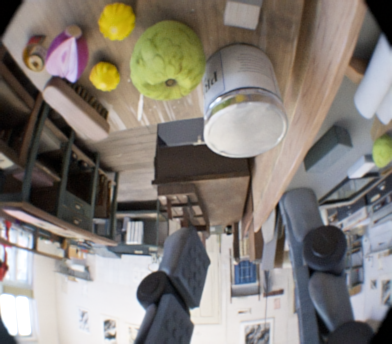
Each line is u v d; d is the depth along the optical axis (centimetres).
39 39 20.5
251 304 375.8
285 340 332.9
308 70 29.6
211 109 26.5
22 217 134.9
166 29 20.5
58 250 486.3
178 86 25.5
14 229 339.9
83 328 405.9
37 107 134.4
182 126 103.6
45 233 196.0
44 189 211.3
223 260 415.7
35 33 20.0
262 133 28.9
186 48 21.2
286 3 20.2
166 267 6.6
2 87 92.1
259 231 142.6
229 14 22.2
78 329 405.9
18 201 121.3
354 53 23.6
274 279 382.8
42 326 353.0
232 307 381.1
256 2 20.1
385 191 161.2
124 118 42.3
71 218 183.6
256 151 33.4
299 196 5.9
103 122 37.6
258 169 101.7
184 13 23.2
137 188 355.3
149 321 5.1
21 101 113.1
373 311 200.7
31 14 16.8
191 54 21.7
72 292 441.6
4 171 117.7
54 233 224.9
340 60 18.9
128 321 402.1
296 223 5.3
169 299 5.5
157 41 20.3
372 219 188.5
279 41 26.0
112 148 239.5
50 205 174.8
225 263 413.0
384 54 15.7
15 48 20.3
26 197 123.3
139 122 43.9
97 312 417.1
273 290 375.9
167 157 121.0
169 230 455.0
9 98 104.4
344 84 30.5
